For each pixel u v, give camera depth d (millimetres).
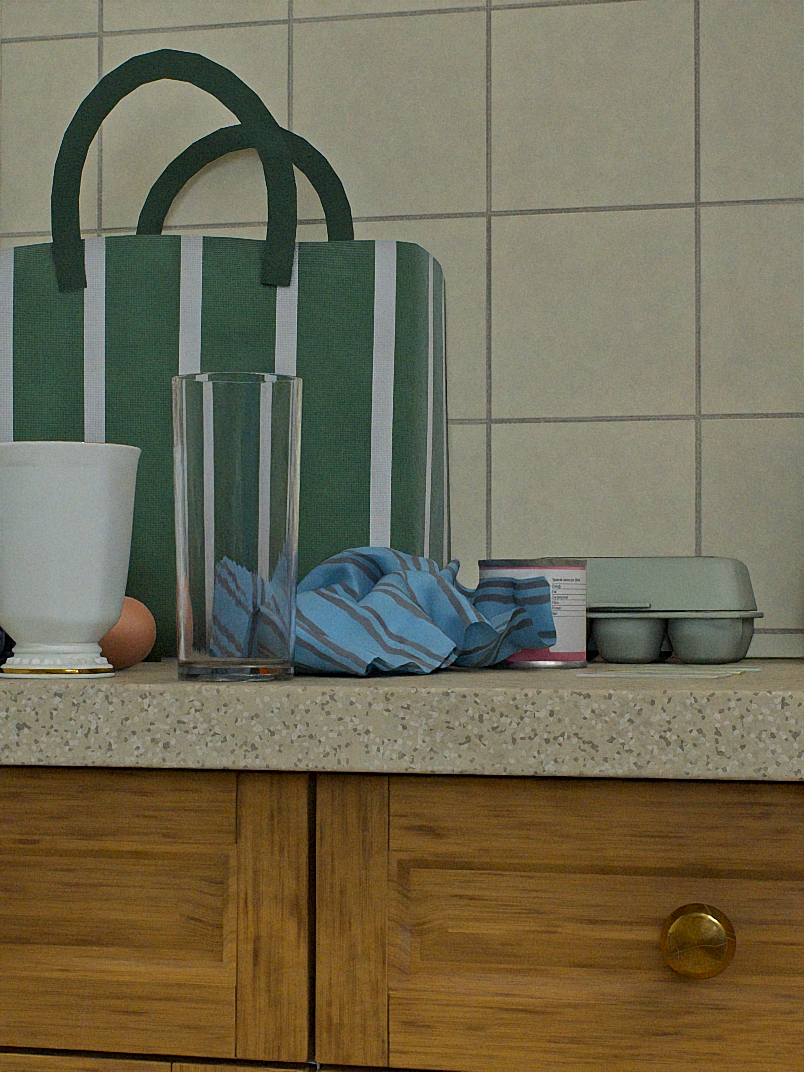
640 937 1004
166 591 1422
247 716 1011
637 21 1576
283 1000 1044
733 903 998
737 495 1547
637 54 1575
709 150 1560
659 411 1563
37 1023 1074
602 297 1576
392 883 1034
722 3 1561
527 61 1595
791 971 992
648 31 1574
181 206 1658
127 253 1436
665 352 1563
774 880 996
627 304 1571
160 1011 1059
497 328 1594
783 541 1538
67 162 1438
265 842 1048
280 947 1045
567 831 1013
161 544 1422
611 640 1406
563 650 1297
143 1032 1061
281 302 1415
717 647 1388
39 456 1085
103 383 1434
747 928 992
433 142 1611
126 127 1671
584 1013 1008
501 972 1026
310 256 1414
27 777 1080
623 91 1577
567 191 1585
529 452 1585
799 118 1545
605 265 1576
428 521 1456
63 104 1684
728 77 1558
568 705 974
